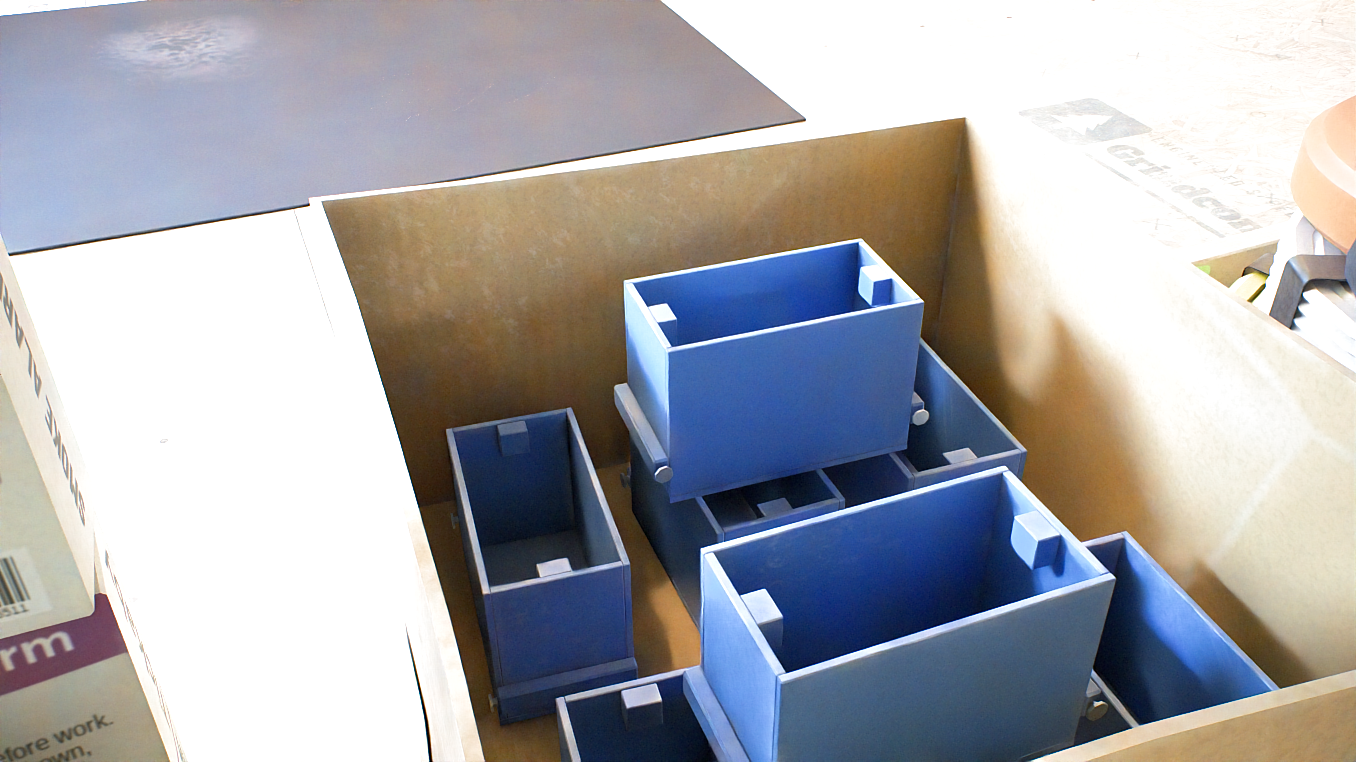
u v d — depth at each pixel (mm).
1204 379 440
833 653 395
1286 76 1619
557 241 523
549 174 504
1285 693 280
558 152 1441
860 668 318
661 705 396
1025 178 520
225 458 978
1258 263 624
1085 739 412
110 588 320
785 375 458
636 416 483
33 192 1361
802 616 380
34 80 1632
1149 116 1520
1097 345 496
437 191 494
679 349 435
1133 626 463
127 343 1117
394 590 462
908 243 587
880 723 335
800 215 556
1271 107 1536
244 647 518
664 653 504
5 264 288
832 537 365
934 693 337
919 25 1804
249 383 1064
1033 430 558
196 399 1045
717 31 1792
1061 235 504
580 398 575
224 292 1191
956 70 1655
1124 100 1562
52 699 314
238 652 515
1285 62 1660
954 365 618
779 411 466
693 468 468
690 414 453
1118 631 473
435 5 1883
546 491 545
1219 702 424
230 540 572
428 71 1657
